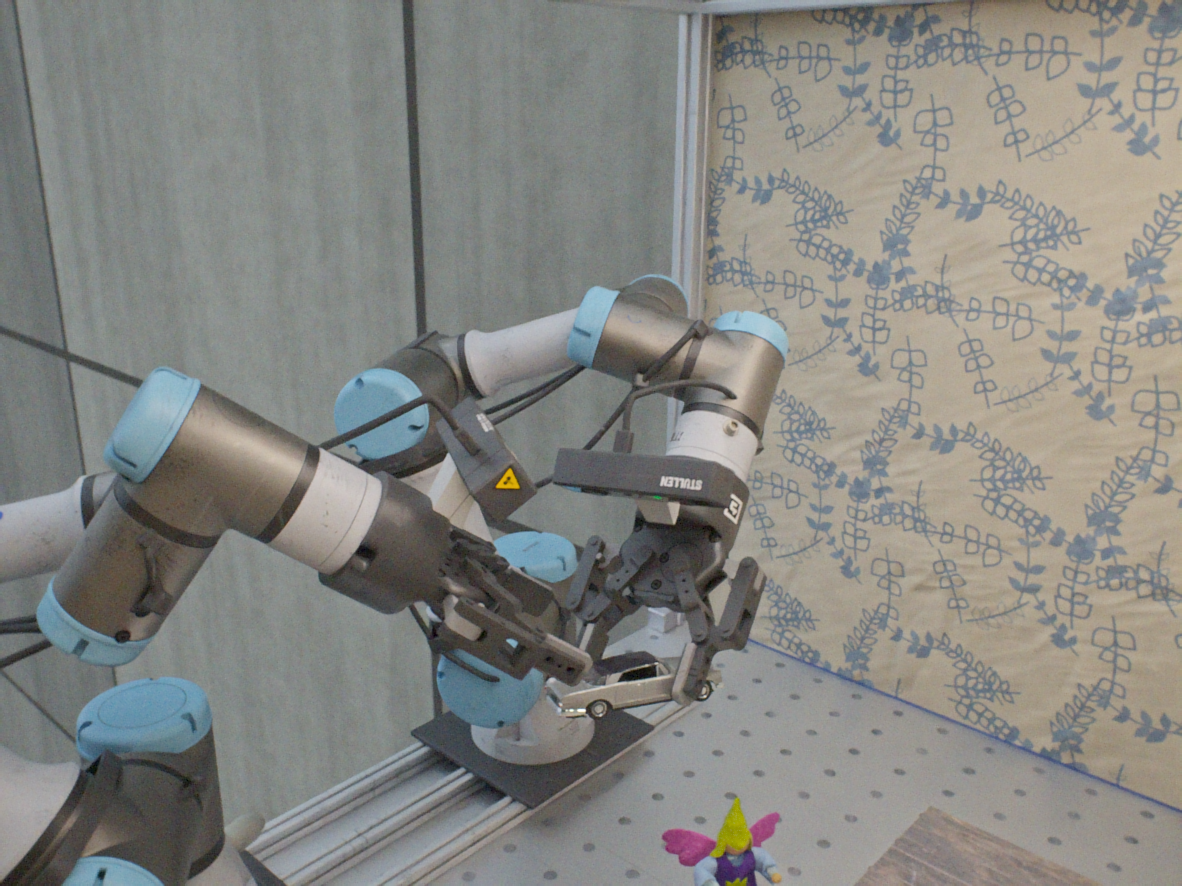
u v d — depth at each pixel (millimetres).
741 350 793
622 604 751
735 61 1165
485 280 3369
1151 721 1018
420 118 3410
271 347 4362
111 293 5309
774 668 1273
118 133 4872
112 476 672
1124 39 904
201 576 5322
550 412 3298
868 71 1065
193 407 552
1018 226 999
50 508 666
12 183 5876
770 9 1092
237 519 572
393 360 879
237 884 805
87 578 564
